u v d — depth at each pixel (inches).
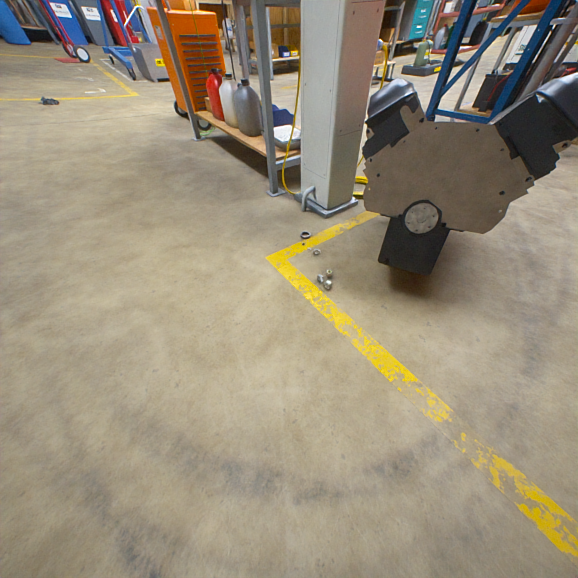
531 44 73.81
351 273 45.01
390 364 33.14
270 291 42.16
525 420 29.01
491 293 41.54
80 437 28.20
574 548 23.10
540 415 29.41
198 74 91.55
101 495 25.01
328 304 40.12
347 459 26.25
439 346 34.97
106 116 109.51
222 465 26.04
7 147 82.83
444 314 38.68
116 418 29.26
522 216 56.60
